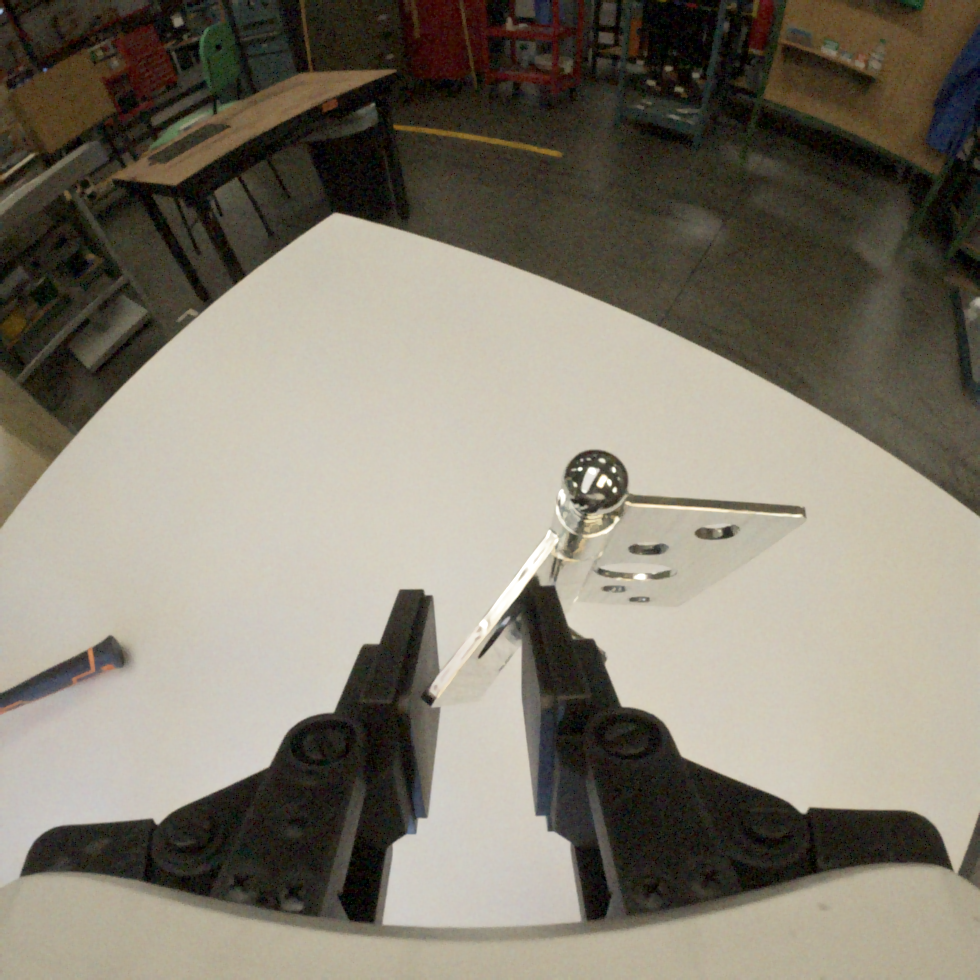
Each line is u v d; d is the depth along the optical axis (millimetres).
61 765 358
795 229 1949
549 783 68
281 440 541
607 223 1947
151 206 1407
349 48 2471
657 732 57
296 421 553
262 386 586
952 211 1957
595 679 77
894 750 329
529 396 548
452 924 301
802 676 378
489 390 555
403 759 65
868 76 1466
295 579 457
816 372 1480
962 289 1681
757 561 436
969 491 1212
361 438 534
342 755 55
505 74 2670
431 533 473
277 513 494
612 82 3168
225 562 469
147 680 408
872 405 1402
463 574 451
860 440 496
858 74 1494
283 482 512
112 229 2532
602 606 428
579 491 70
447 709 392
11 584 466
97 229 1172
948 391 1425
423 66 2967
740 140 2530
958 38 961
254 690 404
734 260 1801
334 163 1725
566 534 84
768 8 1475
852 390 1437
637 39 2942
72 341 1784
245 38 2655
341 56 2558
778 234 1918
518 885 316
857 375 1471
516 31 2334
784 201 2095
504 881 319
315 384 579
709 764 352
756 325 1599
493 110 2798
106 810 339
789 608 411
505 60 3654
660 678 392
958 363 1500
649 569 442
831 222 2007
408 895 315
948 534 427
